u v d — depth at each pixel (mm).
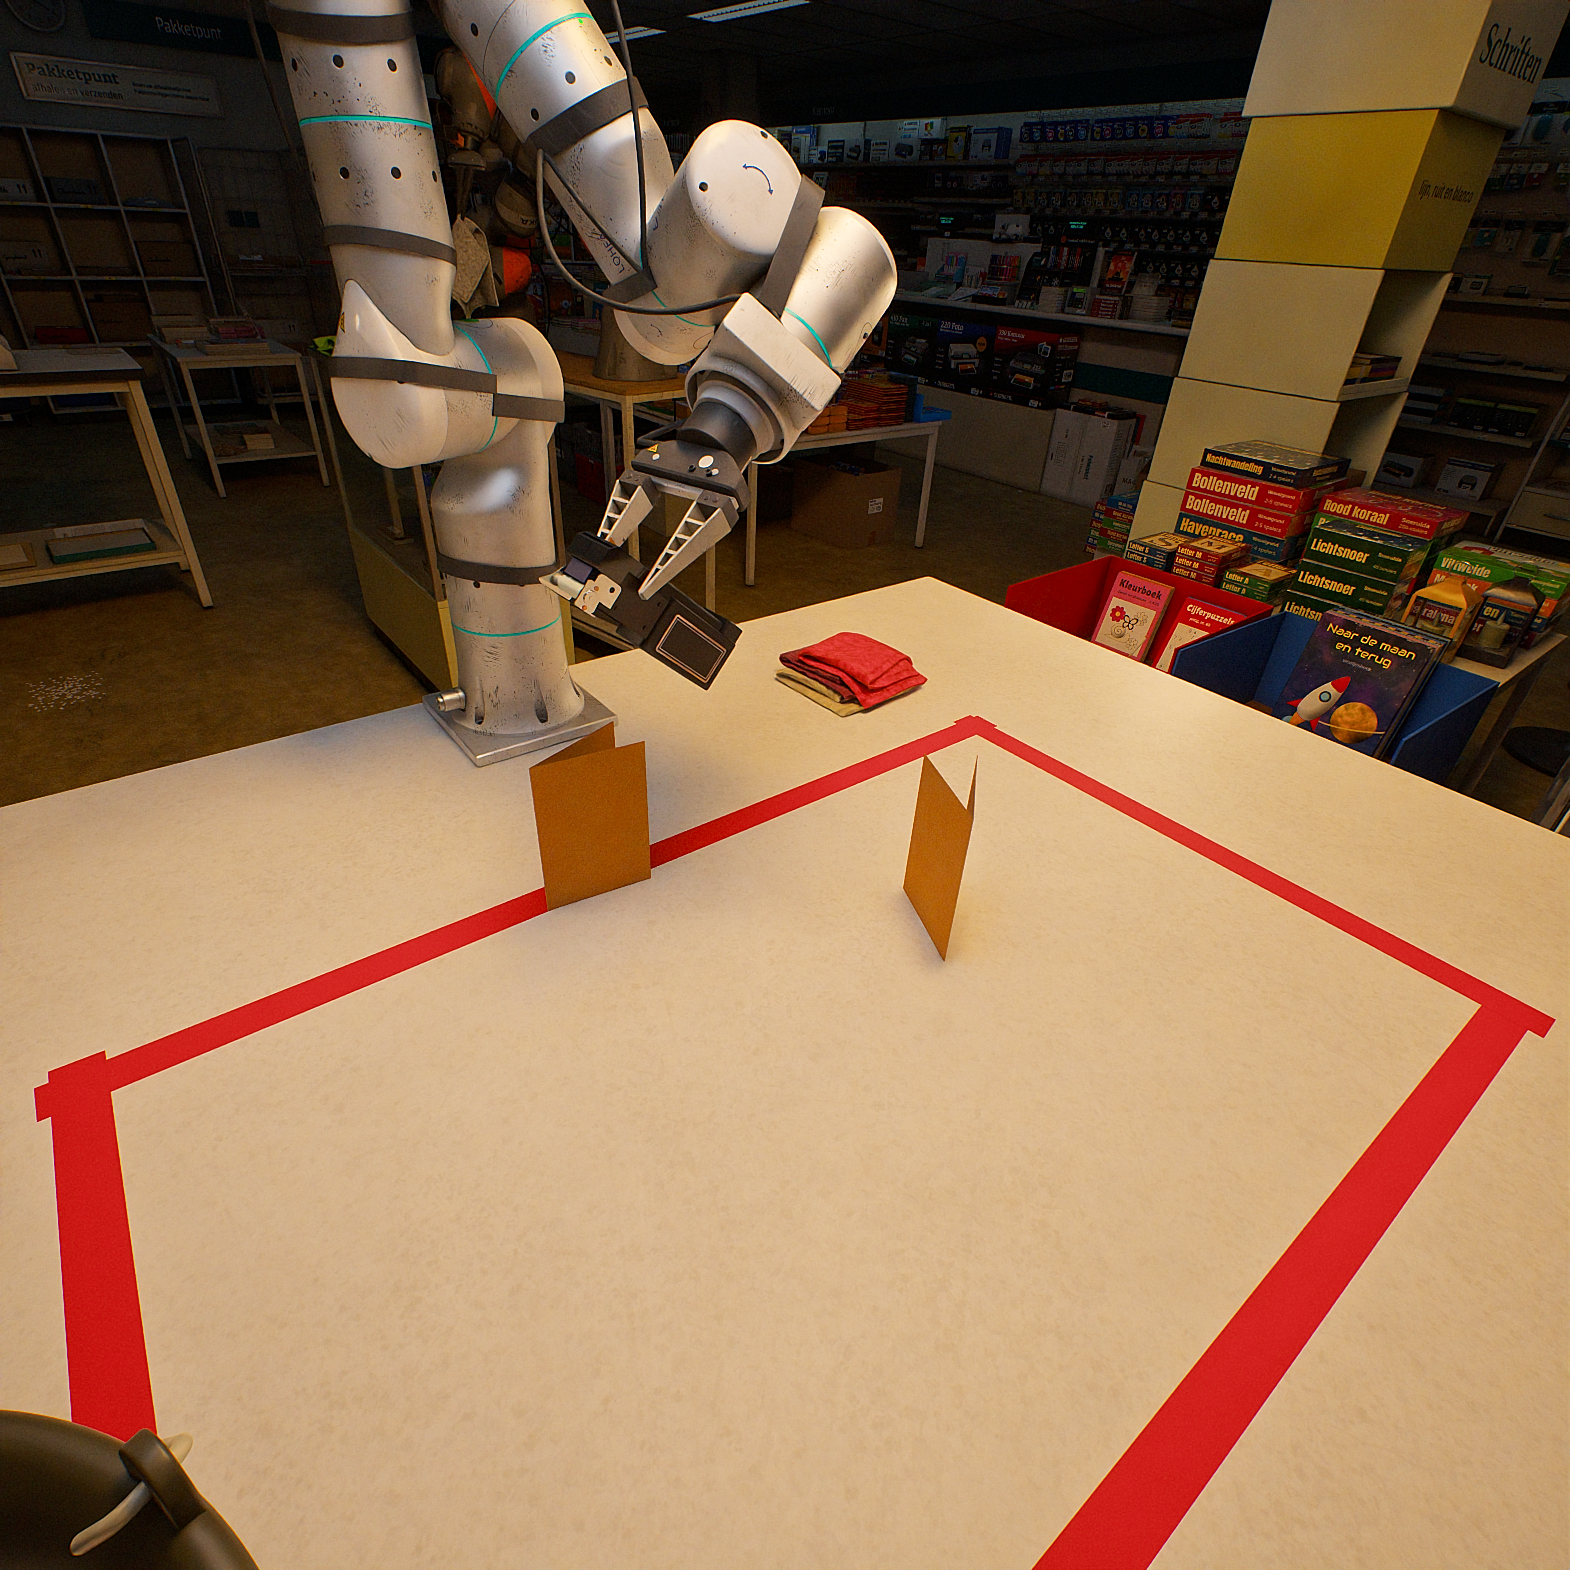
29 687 2866
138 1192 548
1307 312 2298
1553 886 888
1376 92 2050
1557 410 5103
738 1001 706
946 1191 574
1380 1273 541
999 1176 585
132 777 935
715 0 5875
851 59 7660
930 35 6563
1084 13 5667
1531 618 1814
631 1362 480
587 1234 539
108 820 869
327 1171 566
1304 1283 534
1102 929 801
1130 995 732
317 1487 427
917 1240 545
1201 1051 684
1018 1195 574
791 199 662
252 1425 447
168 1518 229
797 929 781
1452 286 5093
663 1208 555
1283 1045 693
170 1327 484
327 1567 402
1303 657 1900
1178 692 1234
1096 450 5275
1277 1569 417
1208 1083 658
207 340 4567
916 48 7054
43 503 4527
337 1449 440
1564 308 4741
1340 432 2722
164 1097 607
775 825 915
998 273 5542
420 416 771
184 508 4567
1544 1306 529
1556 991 760
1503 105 2105
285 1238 528
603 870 797
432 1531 415
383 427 791
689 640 698
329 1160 573
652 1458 443
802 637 1337
